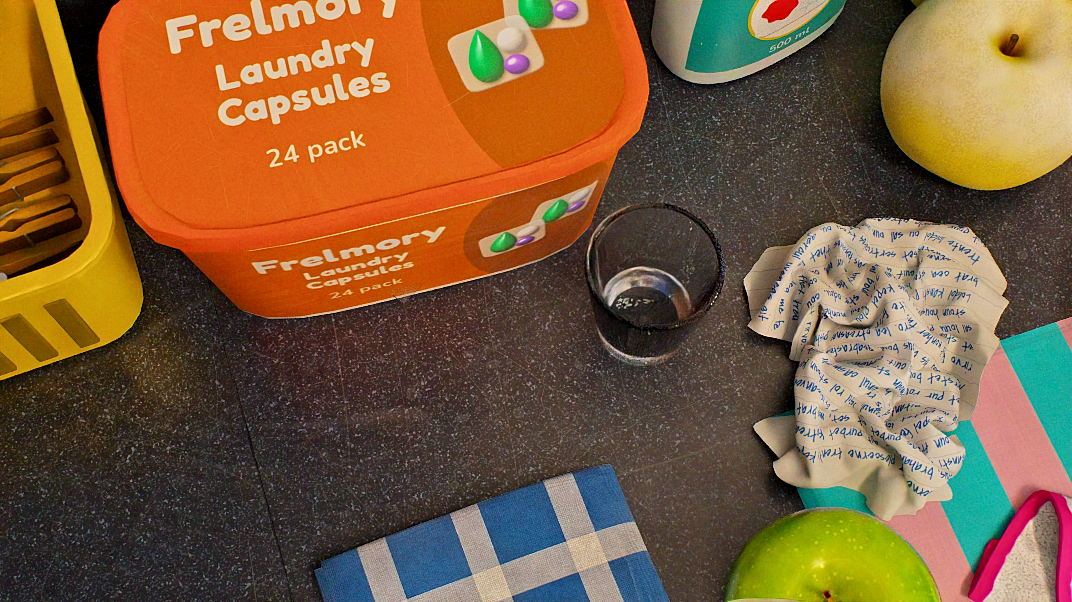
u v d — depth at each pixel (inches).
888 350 19.18
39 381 20.16
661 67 22.29
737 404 19.96
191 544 19.17
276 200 17.09
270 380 20.15
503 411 19.94
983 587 18.58
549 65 17.87
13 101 21.46
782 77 22.20
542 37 18.04
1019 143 19.29
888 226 20.82
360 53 17.96
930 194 21.33
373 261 18.82
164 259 20.95
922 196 21.31
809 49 22.41
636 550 18.64
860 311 19.48
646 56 22.37
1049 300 20.60
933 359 19.91
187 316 20.56
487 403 19.99
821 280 19.96
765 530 17.23
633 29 18.01
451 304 20.62
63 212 20.66
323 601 18.85
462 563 18.59
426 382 20.12
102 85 17.71
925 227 20.51
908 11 22.70
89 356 20.31
